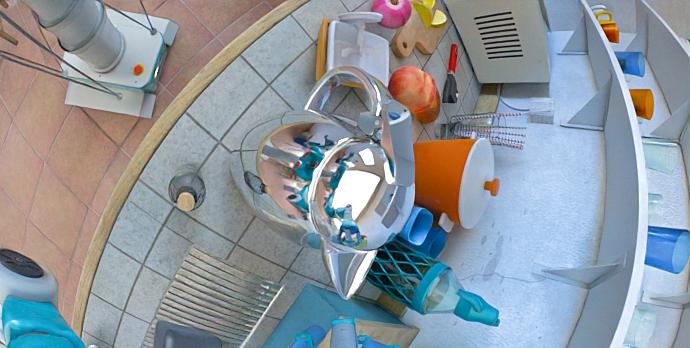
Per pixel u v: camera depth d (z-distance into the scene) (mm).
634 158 157
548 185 415
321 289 363
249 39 247
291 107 303
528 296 310
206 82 224
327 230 128
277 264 317
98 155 586
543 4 412
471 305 258
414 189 151
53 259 346
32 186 282
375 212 125
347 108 364
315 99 230
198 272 262
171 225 215
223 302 263
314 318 298
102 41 307
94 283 131
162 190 206
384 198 127
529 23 391
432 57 504
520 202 444
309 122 159
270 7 1024
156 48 560
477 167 355
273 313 318
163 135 200
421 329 400
